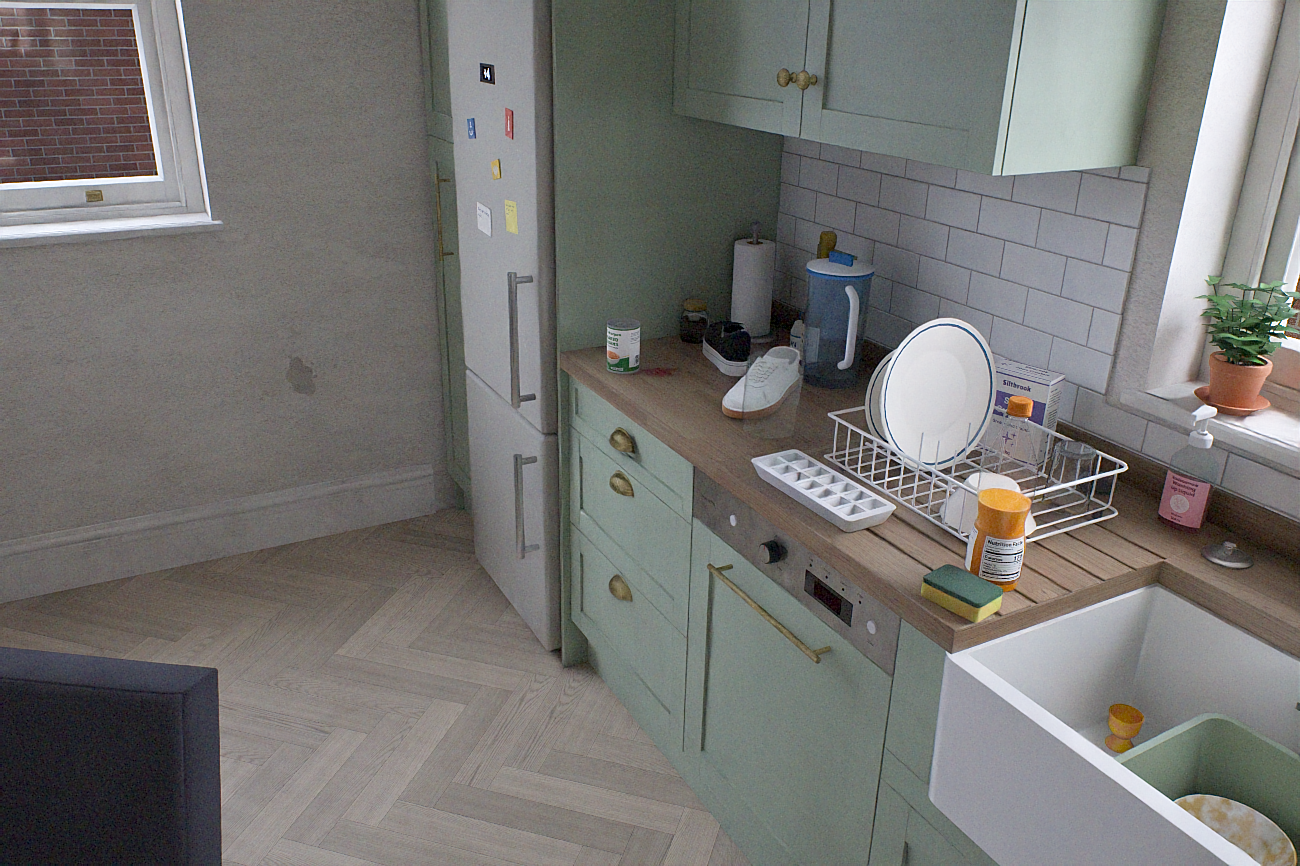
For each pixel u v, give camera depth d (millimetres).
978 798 1405
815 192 2486
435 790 2378
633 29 2281
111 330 2973
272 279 3136
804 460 1829
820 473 1806
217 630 2960
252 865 2163
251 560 3330
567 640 2792
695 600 2106
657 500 2185
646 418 2117
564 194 2339
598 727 2594
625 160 2382
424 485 3601
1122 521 1701
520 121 2359
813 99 1931
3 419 2921
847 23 1825
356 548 3415
